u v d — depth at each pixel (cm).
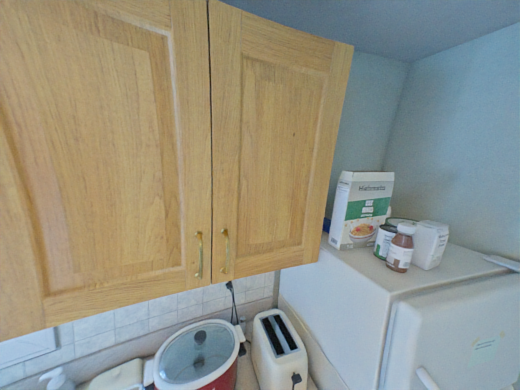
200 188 55.6
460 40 95.9
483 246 94.1
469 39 95.8
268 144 60.3
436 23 83.1
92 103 43.6
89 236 49.1
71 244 48.3
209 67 50.9
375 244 77.8
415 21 81.1
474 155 94.7
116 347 89.6
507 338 74.1
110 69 43.4
